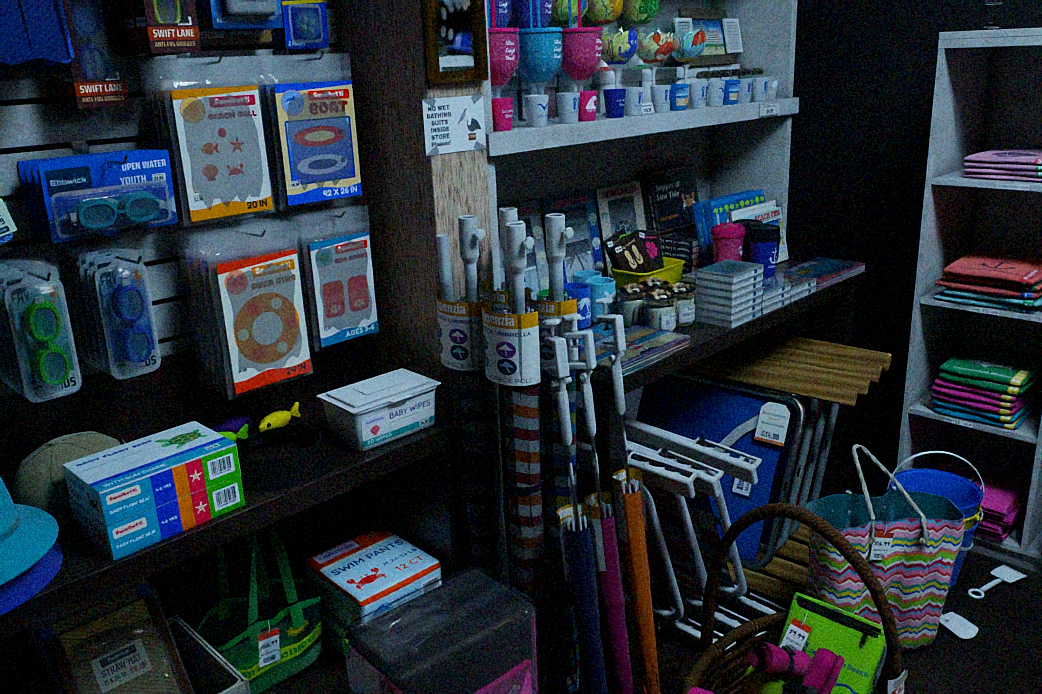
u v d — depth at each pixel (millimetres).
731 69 2539
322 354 1915
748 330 2144
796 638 1871
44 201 1400
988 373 2345
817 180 2949
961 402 2398
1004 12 2429
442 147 1701
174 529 1377
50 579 1265
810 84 2882
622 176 2565
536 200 2305
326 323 1775
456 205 1758
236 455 1435
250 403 1810
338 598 1787
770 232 2381
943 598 2028
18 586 1229
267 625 1717
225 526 1428
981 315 2663
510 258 1573
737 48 2676
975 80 2399
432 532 1874
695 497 2106
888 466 3014
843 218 2918
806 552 2453
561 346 1606
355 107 1821
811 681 1674
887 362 2447
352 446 1649
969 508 2203
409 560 1852
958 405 2413
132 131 1548
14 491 1417
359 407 1622
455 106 1704
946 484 2387
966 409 2398
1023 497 2467
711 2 2717
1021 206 2508
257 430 1771
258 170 1617
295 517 1945
